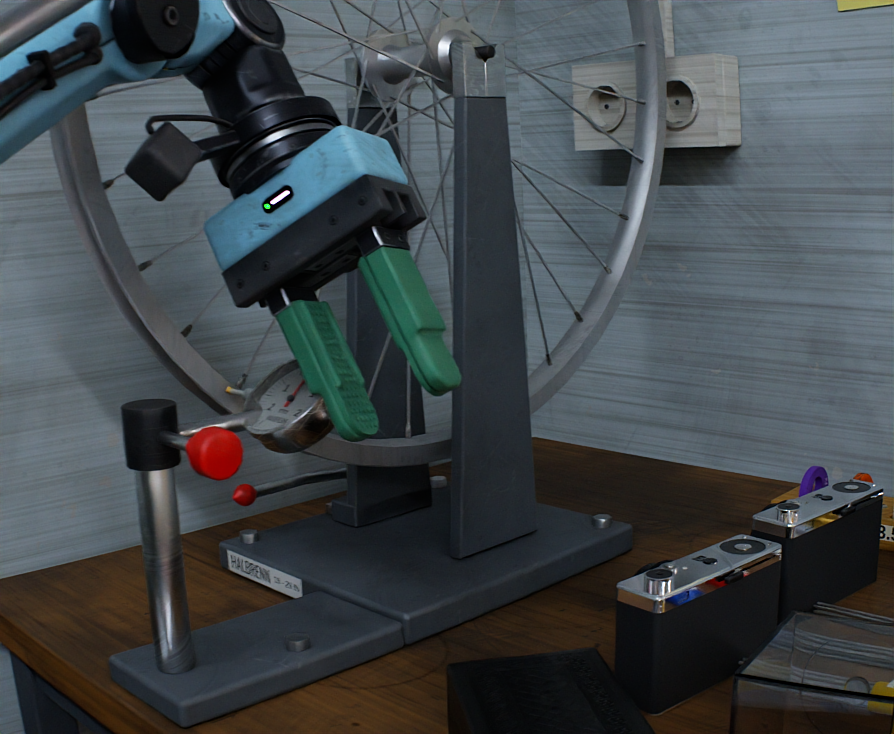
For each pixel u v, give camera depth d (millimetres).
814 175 951
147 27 487
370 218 538
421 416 892
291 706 605
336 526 861
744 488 972
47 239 849
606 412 1155
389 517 876
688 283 1064
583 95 1079
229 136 553
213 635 664
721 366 1046
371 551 801
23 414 843
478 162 759
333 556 793
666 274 1082
